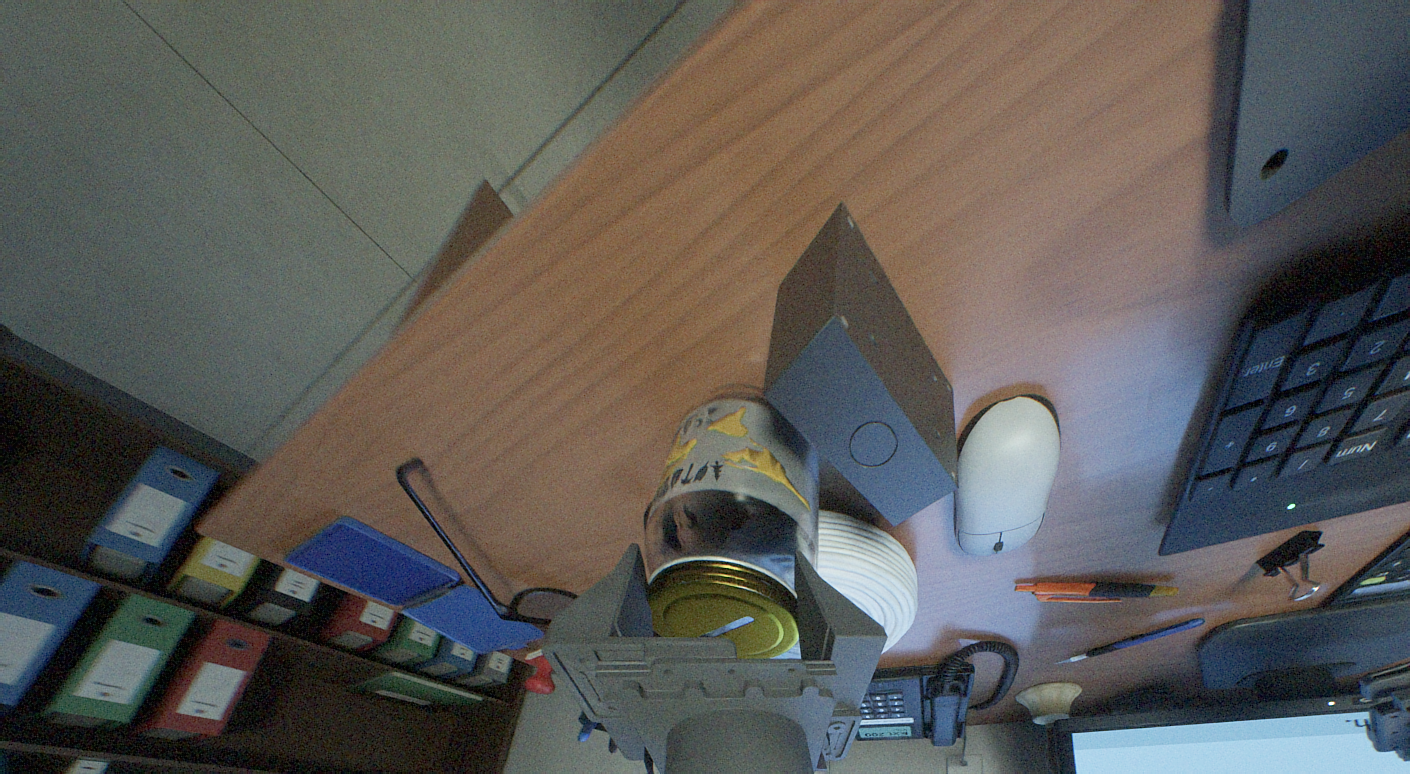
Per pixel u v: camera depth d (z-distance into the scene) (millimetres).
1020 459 221
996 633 438
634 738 198
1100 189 146
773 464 188
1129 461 245
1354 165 139
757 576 178
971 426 221
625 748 205
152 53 446
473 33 429
